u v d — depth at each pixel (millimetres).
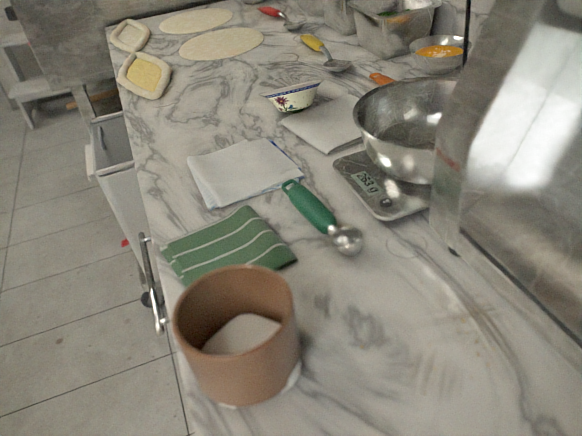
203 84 1097
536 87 453
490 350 482
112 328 1716
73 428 1431
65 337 1709
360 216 668
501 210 491
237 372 423
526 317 463
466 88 471
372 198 667
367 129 725
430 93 748
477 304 528
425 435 424
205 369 427
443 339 498
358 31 1144
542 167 467
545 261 441
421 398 451
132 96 1091
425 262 586
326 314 542
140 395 1491
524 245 461
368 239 630
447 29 1092
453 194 517
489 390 450
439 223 566
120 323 1730
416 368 476
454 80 728
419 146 749
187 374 502
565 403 432
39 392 1543
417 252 601
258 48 1239
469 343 491
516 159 494
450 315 521
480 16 979
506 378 457
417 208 640
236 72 1130
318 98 972
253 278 502
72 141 2901
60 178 2577
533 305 448
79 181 2530
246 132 896
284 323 430
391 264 590
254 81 1077
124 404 1473
